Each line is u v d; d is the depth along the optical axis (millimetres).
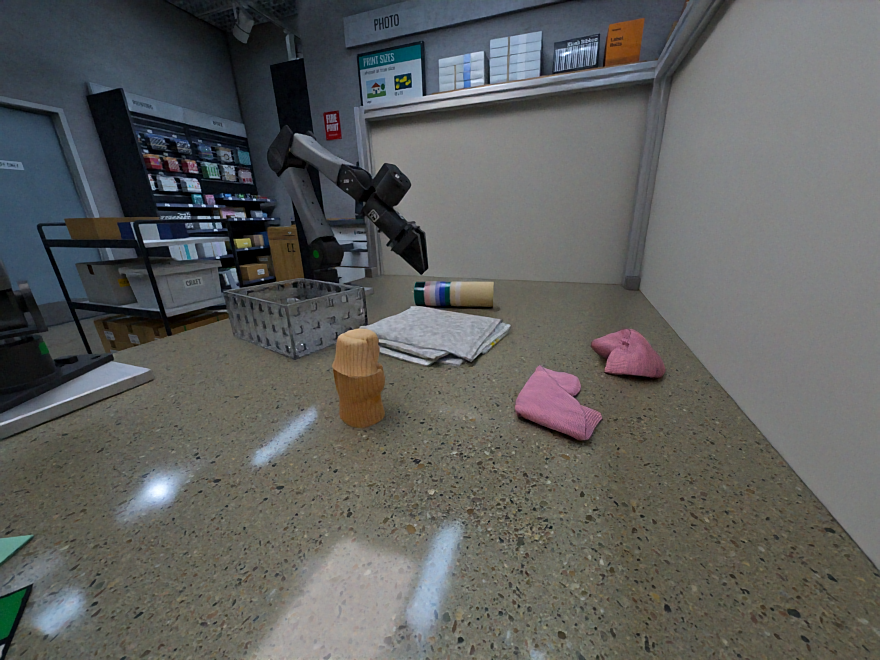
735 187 452
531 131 1030
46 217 3308
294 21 4301
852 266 253
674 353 543
